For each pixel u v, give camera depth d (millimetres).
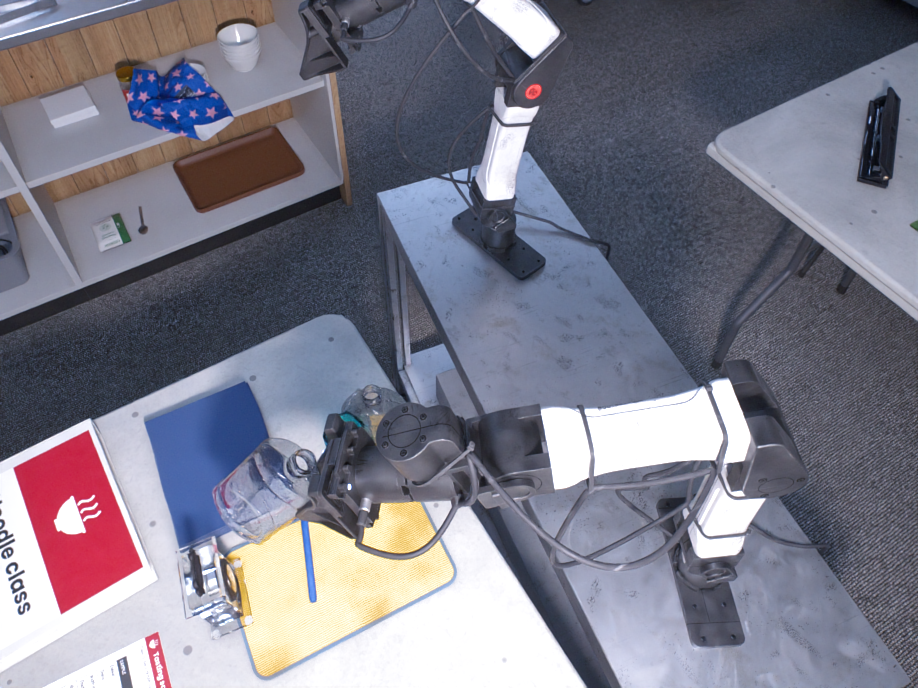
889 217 1476
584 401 1202
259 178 2455
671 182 2624
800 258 1863
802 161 1585
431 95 2958
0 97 2100
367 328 2223
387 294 1753
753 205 2547
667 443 673
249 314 2260
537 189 1522
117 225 2297
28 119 2079
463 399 1777
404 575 1031
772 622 984
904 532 1815
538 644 977
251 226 2450
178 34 2252
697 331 2208
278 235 2471
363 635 986
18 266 2129
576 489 1105
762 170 1568
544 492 710
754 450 652
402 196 1512
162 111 2072
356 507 734
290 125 2654
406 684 948
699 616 980
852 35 3210
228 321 2243
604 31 3245
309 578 1016
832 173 1560
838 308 2259
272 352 1278
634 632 977
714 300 2282
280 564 1042
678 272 2356
